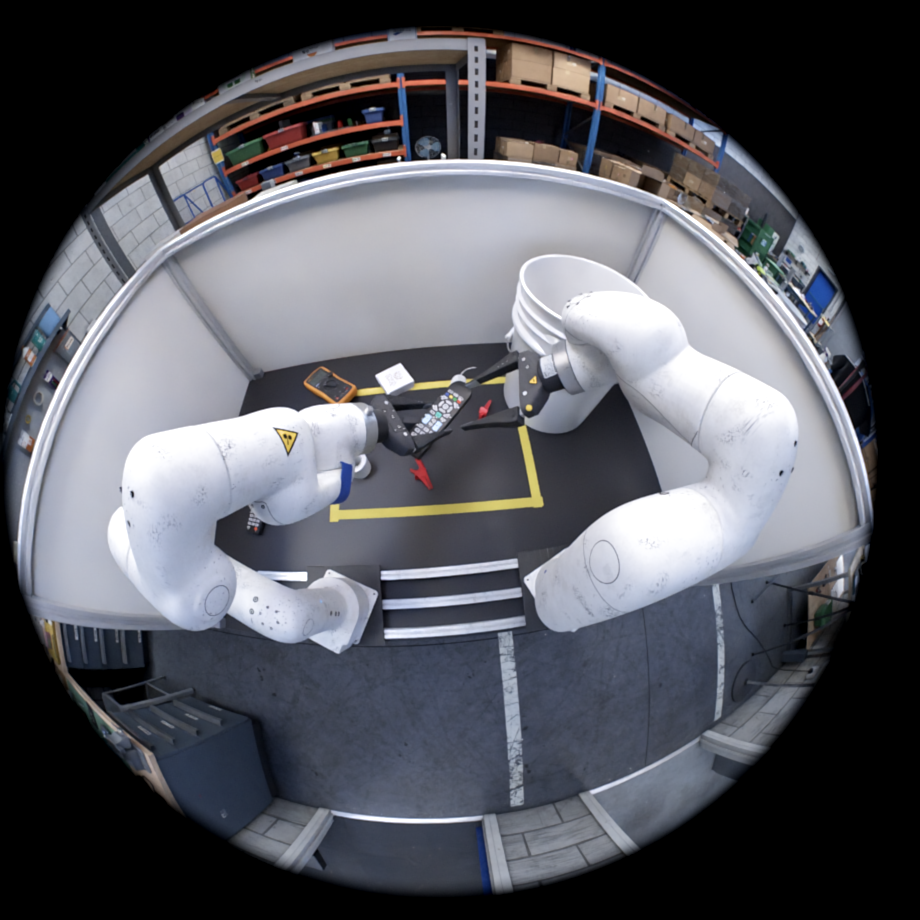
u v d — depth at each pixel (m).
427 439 0.470
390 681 1.202
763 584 1.184
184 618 0.140
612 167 2.276
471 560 0.616
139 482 0.116
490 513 0.659
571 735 1.012
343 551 0.631
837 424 0.138
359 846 0.638
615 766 0.863
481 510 0.662
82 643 0.548
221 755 0.647
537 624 0.528
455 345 0.882
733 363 0.373
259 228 0.439
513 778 0.920
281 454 0.231
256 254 0.497
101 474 0.307
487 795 0.876
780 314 0.214
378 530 0.650
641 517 0.160
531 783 0.892
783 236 2.336
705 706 0.913
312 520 0.663
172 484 0.129
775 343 0.255
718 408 0.142
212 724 0.775
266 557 0.624
